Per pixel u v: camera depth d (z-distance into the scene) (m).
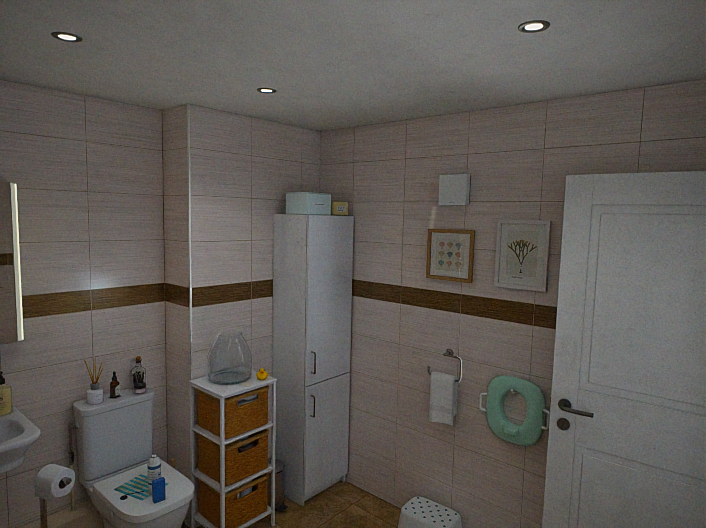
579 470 2.044
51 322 2.367
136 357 2.642
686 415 1.797
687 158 1.933
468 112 2.542
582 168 2.192
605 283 1.933
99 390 2.455
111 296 2.573
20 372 2.286
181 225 2.634
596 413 1.984
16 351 2.266
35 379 2.336
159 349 2.804
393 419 2.998
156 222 2.726
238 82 2.091
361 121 2.885
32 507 2.373
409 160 2.803
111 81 2.124
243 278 2.878
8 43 1.665
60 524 2.359
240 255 2.848
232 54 1.725
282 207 3.058
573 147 2.212
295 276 2.902
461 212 2.604
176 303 2.720
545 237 2.293
